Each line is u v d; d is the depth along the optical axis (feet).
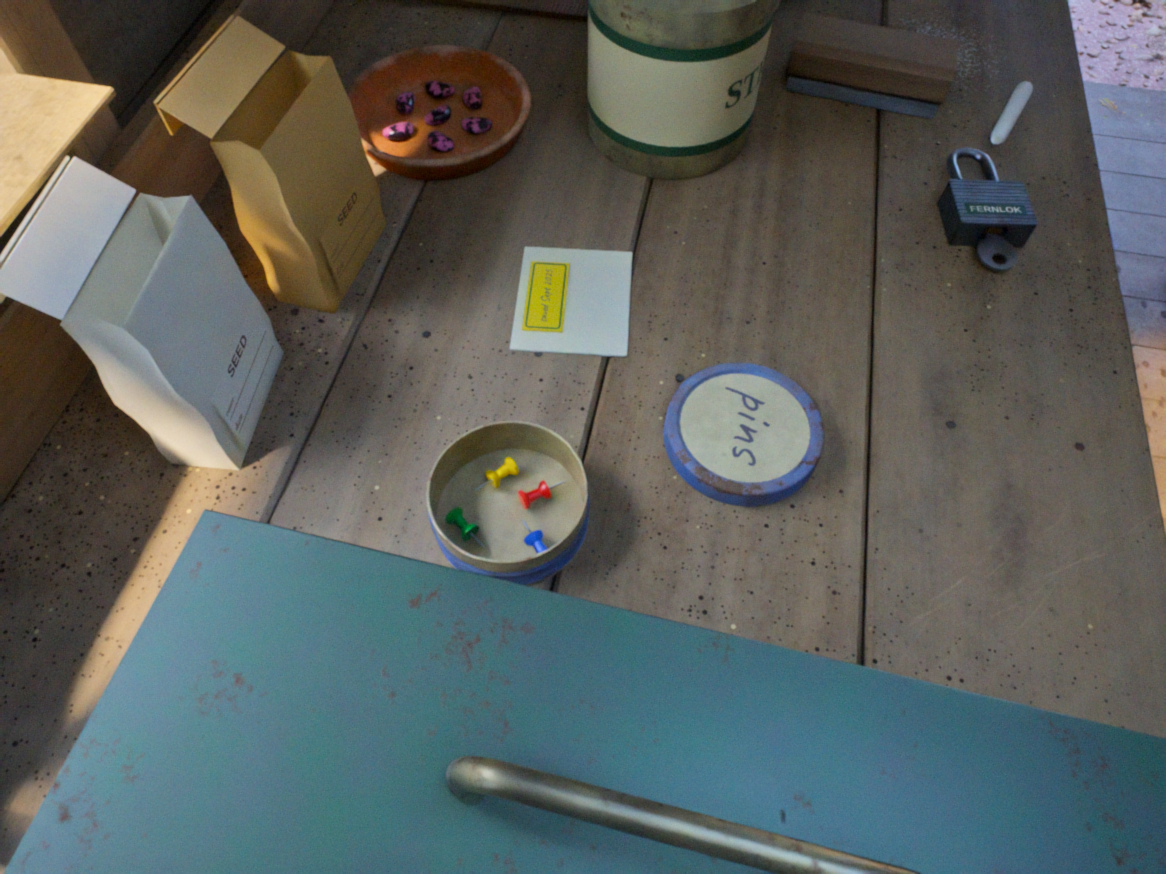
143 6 1.574
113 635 1.130
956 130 1.705
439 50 1.743
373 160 1.634
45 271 0.983
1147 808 0.613
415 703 0.652
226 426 1.215
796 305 1.450
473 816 0.609
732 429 1.268
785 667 0.668
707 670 0.667
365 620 0.688
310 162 1.251
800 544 1.206
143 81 1.611
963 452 1.290
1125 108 6.148
